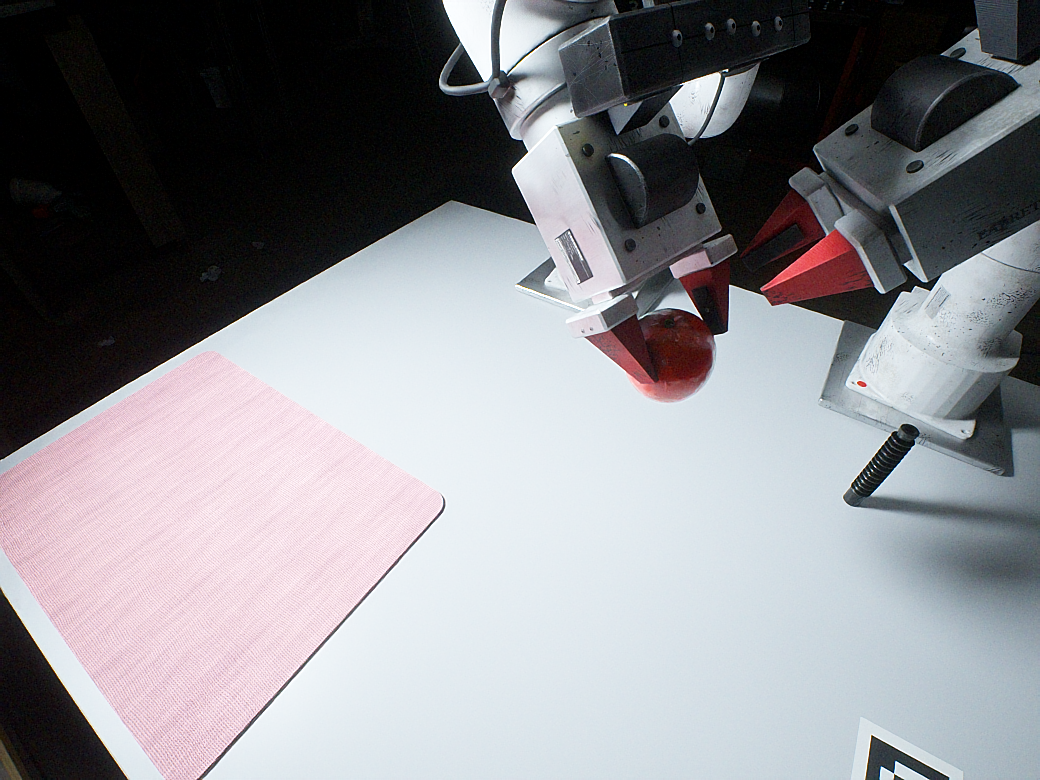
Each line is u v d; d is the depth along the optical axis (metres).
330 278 0.741
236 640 0.369
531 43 0.228
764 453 0.499
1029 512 0.445
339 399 0.558
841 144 0.238
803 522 0.442
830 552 0.421
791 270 0.238
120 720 0.331
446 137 3.389
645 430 0.522
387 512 0.450
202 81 4.210
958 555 0.416
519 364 0.598
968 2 3.598
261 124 3.043
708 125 0.512
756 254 0.272
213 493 0.465
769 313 0.671
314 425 0.526
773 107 3.125
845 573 0.407
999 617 0.377
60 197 2.225
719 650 0.366
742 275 2.092
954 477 0.475
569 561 0.418
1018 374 1.642
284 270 2.142
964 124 0.189
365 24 5.184
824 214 0.255
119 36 3.858
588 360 0.603
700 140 3.336
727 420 0.531
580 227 0.251
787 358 0.604
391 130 3.517
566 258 0.272
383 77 4.712
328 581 0.403
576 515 0.450
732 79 0.457
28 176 2.648
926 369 0.486
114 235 2.081
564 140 0.232
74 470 0.484
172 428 0.524
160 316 1.908
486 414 0.540
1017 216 0.194
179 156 3.220
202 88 4.233
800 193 0.255
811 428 0.522
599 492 0.467
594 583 0.404
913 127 0.197
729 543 0.428
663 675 0.354
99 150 2.238
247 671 0.354
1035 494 0.459
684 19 0.172
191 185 2.853
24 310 1.954
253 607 0.388
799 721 0.331
